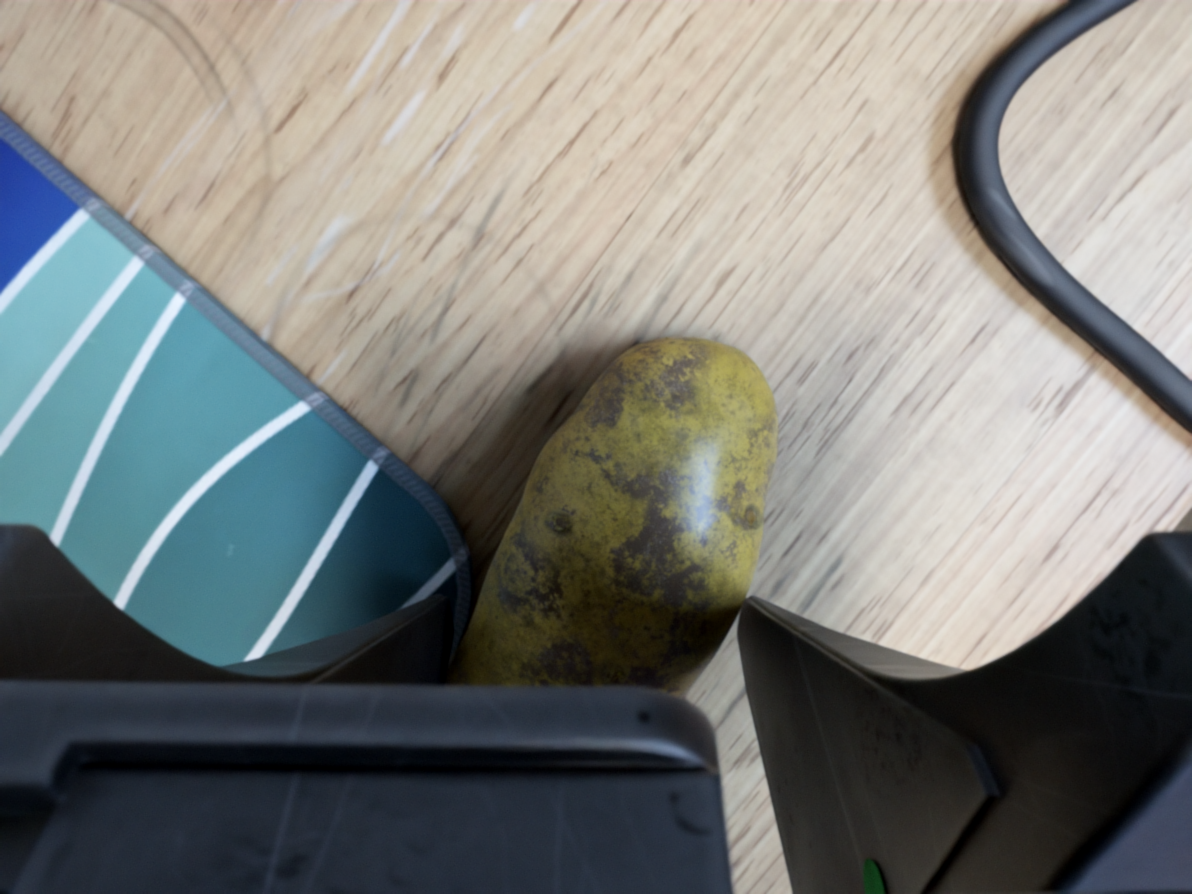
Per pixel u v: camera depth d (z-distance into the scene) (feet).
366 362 0.528
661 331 0.522
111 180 0.516
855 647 0.346
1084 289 0.489
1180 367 0.519
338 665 0.313
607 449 0.433
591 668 0.428
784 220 0.512
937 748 0.238
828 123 0.505
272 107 0.509
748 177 0.509
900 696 0.272
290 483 0.525
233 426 0.521
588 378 0.527
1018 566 0.537
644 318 0.521
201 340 0.514
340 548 0.529
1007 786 0.206
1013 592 0.539
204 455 0.524
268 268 0.522
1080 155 0.504
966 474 0.530
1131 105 0.500
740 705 0.552
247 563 0.532
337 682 0.307
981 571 0.538
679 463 0.424
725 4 0.497
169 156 0.514
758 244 0.514
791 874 0.402
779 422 0.528
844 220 0.512
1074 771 0.178
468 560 0.531
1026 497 0.531
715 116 0.505
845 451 0.530
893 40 0.498
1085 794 0.174
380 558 0.530
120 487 0.527
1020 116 0.502
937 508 0.533
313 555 0.530
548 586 0.430
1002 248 0.492
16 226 0.508
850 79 0.501
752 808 0.561
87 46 0.506
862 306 0.518
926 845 0.247
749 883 0.568
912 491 0.532
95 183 0.517
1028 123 0.502
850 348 0.521
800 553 0.538
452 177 0.513
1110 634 0.165
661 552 0.425
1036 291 0.497
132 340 0.515
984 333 0.519
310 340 0.527
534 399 0.529
